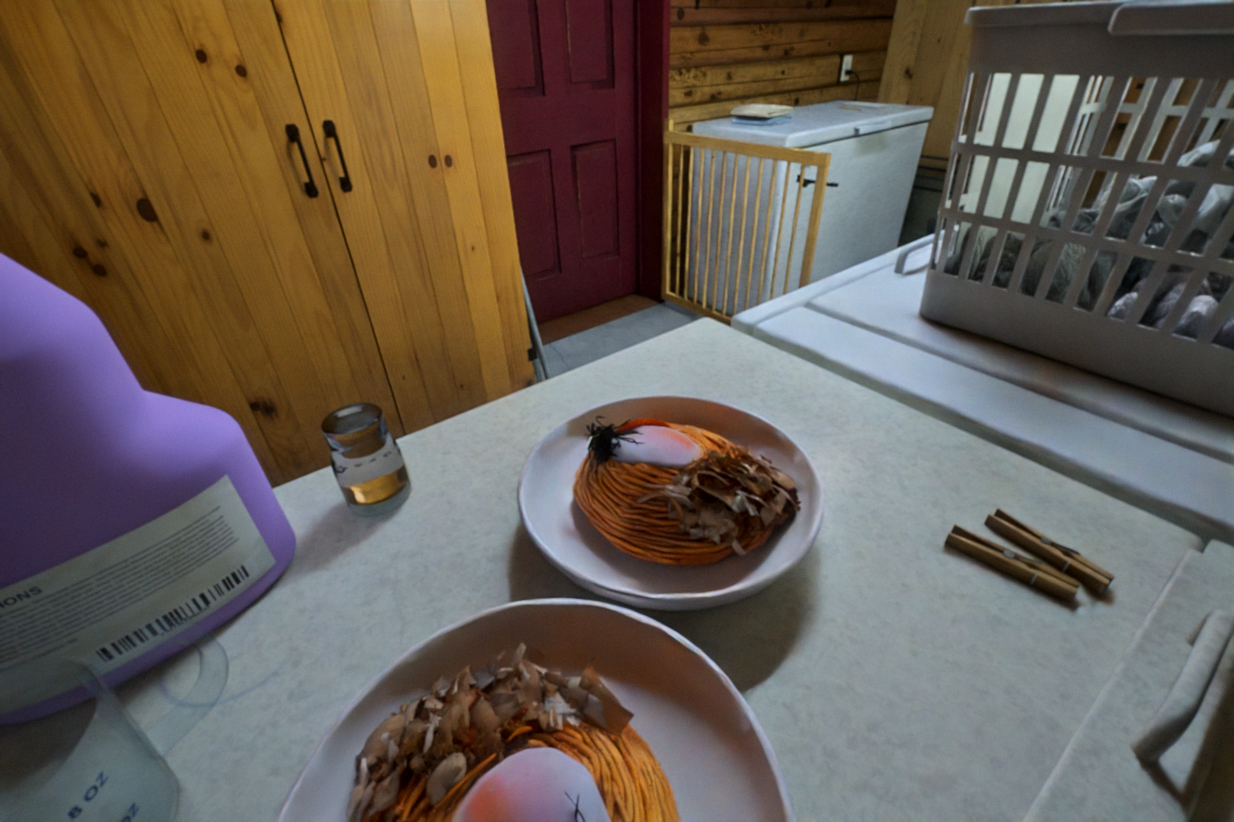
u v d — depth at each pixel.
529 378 1.838
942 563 0.367
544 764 0.212
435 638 0.290
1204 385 0.479
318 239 1.285
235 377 1.304
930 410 0.528
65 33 0.925
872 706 0.292
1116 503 0.407
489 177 1.466
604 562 0.364
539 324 2.798
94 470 0.268
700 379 0.570
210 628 0.338
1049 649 0.315
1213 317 0.457
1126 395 0.513
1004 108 0.508
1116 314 0.525
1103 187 0.776
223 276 1.204
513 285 1.650
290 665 0.323
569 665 0.301
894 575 0.361
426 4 1.215
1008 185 0.682
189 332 1.210
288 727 0.293
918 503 0.414
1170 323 0.480
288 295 1.297
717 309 2.885
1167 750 0.263
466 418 0.526
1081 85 0.460
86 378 0.260
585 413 0.457
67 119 0.968
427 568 0.378
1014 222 0.540
